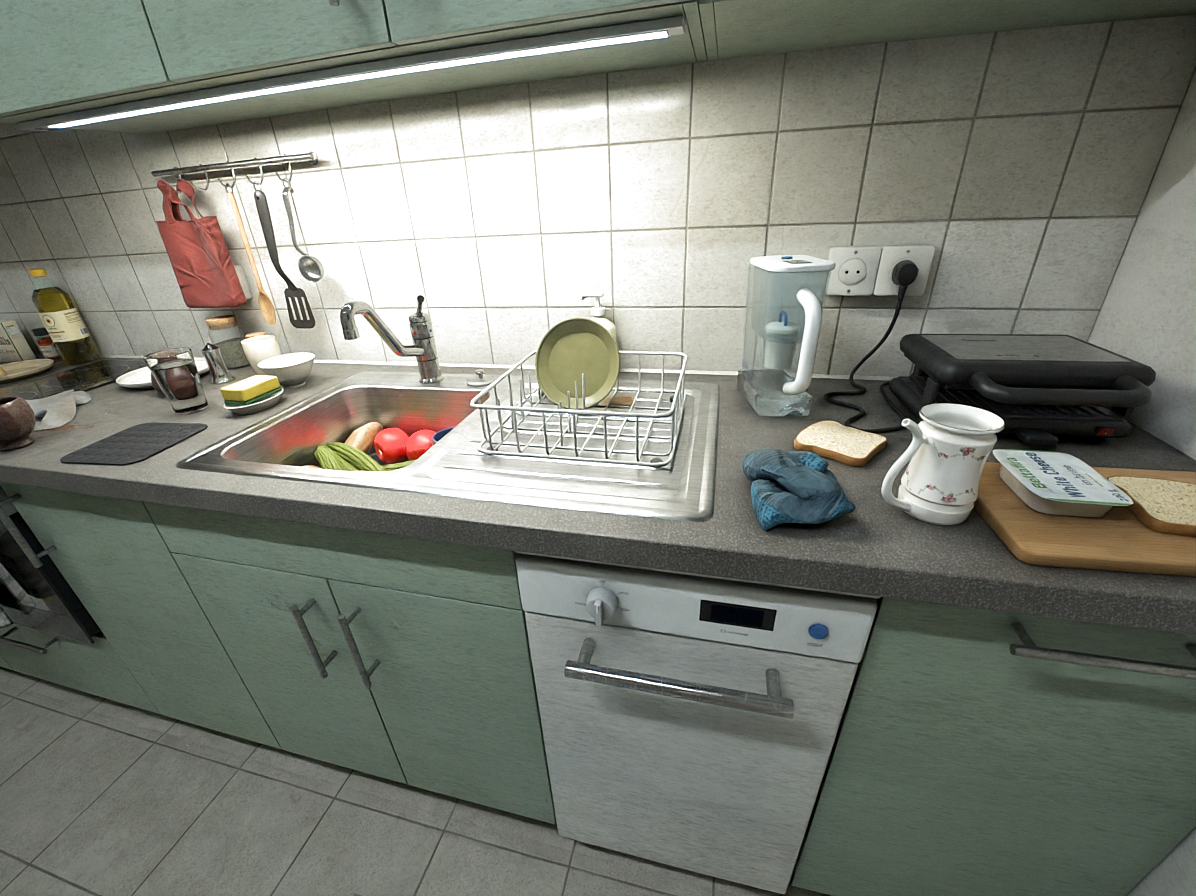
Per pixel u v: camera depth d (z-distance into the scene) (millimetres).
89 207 1272
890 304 920
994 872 736
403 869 1047
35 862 1078
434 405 1085
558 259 1036
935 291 892
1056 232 808
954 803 688
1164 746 559
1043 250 824
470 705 875
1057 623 522
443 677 856
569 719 800
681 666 678
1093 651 526
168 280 1318
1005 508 550
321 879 1036
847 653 591
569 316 1087
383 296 1178
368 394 1117
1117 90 713
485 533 615
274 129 1056
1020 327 884
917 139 799
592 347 880
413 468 738
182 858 1079
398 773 1073
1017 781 639
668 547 555
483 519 613
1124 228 783
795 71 799
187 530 847
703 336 1035
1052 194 787
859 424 802
